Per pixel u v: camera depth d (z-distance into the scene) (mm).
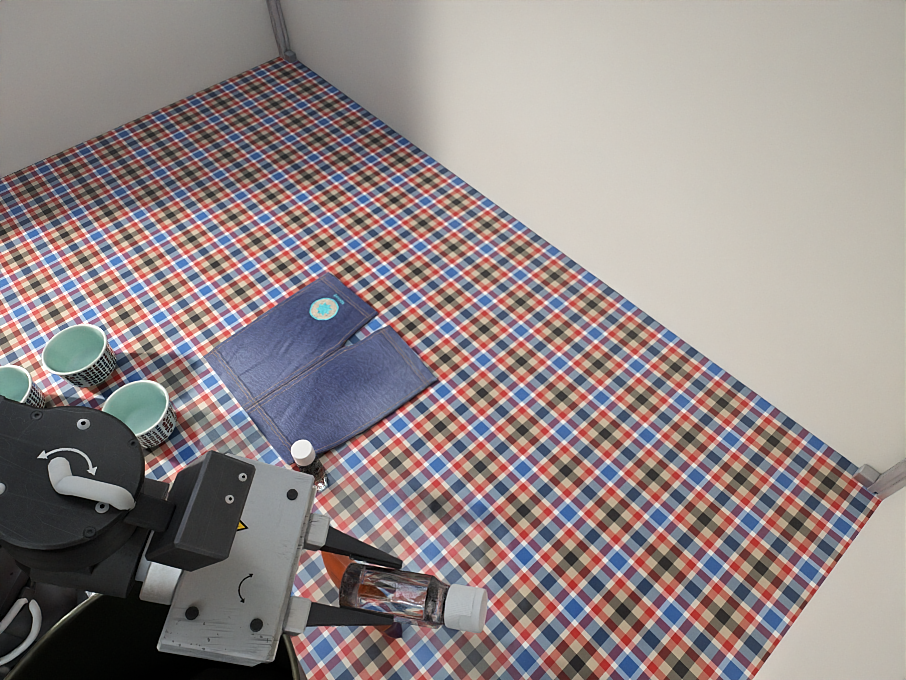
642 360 857
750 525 721
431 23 903
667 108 679
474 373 847
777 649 635
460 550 707
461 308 913
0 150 1064
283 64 1298
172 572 298
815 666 507
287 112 1200
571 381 838
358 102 1207
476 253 978
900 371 644
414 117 1083
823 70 537
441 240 995
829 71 534
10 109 1036
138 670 477
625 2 645
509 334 885
